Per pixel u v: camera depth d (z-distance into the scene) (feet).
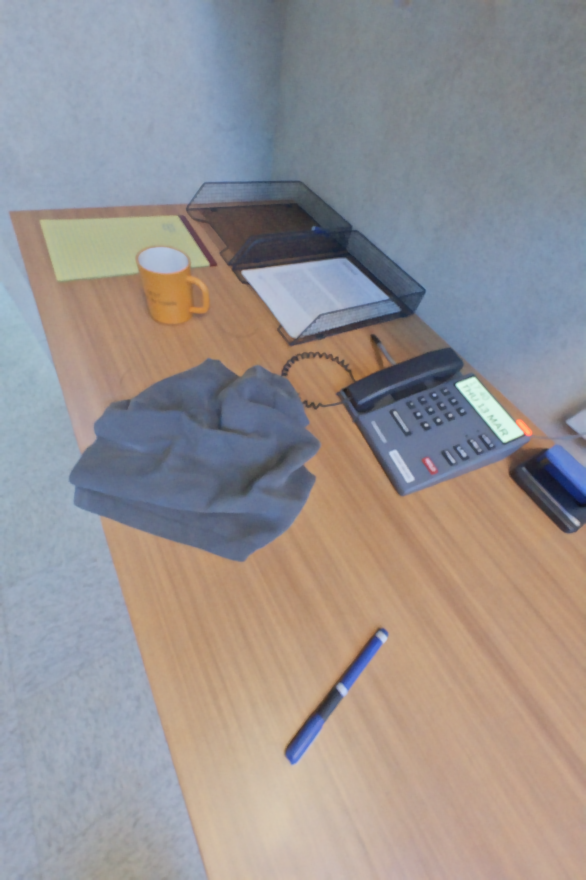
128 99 2.389
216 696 0.990
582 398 1.702
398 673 1.107
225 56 2.471
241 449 1.401
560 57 1.357
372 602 1.219
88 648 2.881
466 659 1.168
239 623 1.106
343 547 1.316
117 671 2.830
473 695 1.110
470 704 1.094
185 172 2.910
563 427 1.825
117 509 1.233
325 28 2.221
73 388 1.507
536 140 1.509
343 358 1.960
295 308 2.104
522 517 1.551
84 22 2.039
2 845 2.223
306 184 2.903
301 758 0.946
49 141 2.353
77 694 2.705
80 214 2.321
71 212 2.315
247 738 0.950
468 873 0.879
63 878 2.192
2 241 2.640
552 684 1.173
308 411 1.681
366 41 2.015
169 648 1.034
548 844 0.938
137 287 1.987
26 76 2.086
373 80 2.063
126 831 2.351
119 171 2.677
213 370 1.662
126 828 2.359
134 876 2.248
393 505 1.463
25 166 2.389
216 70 2.505
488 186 1.732
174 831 2.391
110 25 2.097
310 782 0.922
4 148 2.272
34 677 2.716
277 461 1.455
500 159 1.648
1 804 2.319
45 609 2.981
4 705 2.594
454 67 1.679
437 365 1.645
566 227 1.524
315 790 0.915
